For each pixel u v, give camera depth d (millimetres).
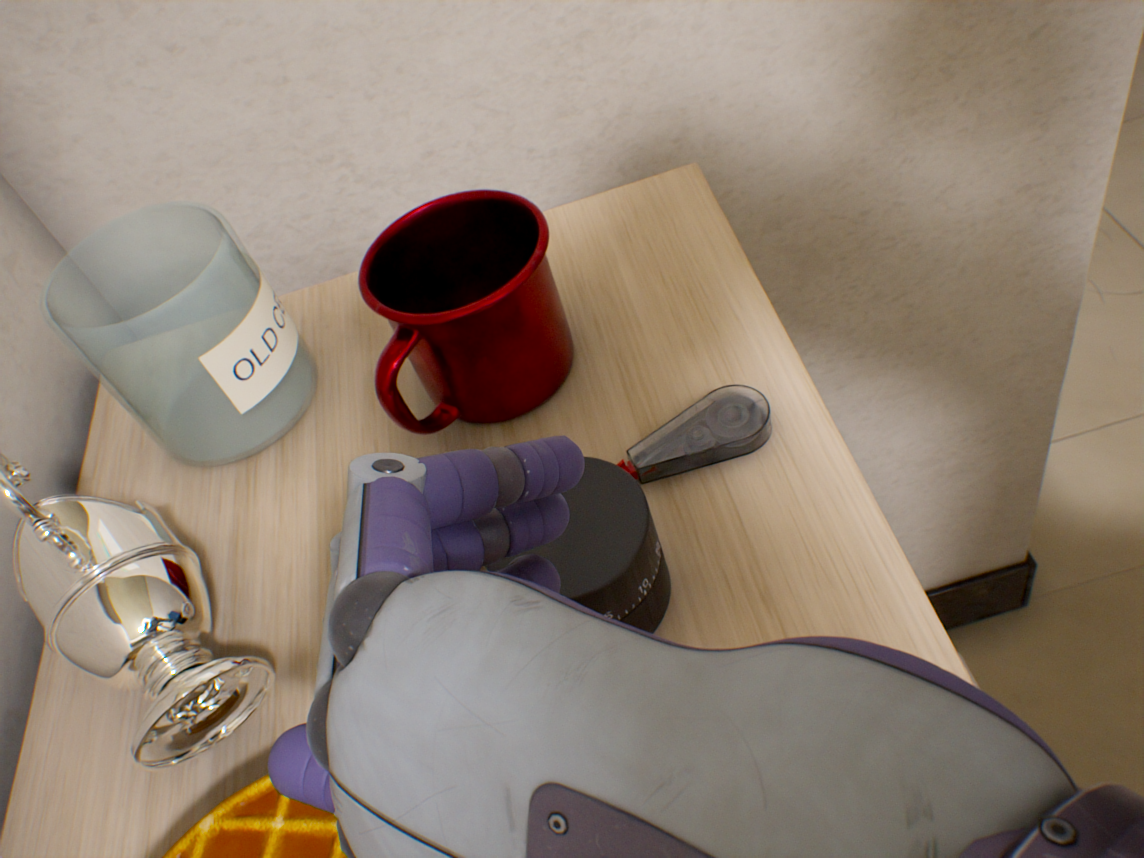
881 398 862
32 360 523
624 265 522
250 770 376
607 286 514
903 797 116
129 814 376
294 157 581
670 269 512
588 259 533
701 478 419
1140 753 1066
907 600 361
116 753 395
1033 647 1165
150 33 515
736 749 125
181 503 480
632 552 341
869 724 121
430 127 585
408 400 492
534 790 137
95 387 577
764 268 722
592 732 134
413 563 173
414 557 175
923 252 745
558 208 569
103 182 568
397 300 463
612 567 339
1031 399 910
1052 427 950
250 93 548
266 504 467
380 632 154
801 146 651
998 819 115
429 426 446
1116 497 1269
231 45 527
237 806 327
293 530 452
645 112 608
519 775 138
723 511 405
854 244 724
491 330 419
